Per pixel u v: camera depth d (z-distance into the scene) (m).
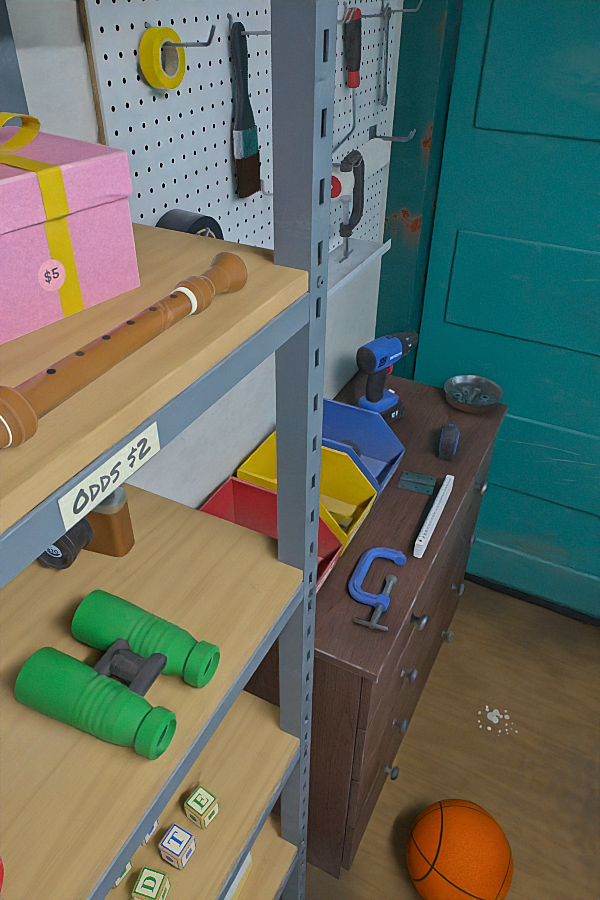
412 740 1.897
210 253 0.586
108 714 0.574
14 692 0.601
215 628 0.703
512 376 1.872
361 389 1.786
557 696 2.015
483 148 1.593
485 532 2.214
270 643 0.734
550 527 2.084
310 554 0.778
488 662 2.110
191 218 0.868
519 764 1.844
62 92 0.716
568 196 1.563
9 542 0.329
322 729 1.268
